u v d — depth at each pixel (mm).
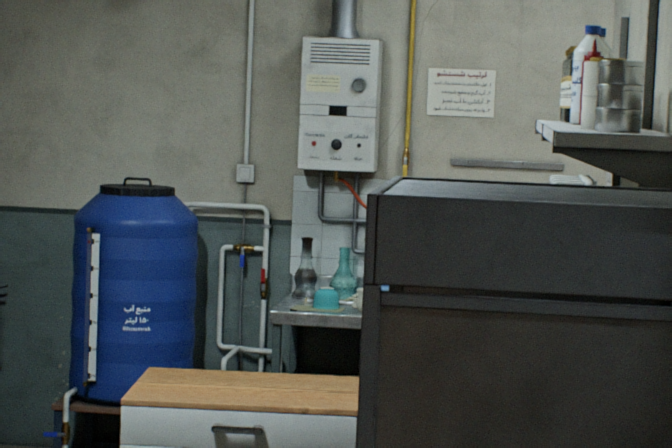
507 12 6849
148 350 6588
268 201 7033
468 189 2477
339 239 7003
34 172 7147
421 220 2183
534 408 2195
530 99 6866
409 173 6951
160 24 7029
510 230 2169
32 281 7187
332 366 7057
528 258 2169
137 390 5124
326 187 6992
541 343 2187
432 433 2215
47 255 7170
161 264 6579
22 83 7122
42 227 7163
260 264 7059
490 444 2206
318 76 6774
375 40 6734
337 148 6770
